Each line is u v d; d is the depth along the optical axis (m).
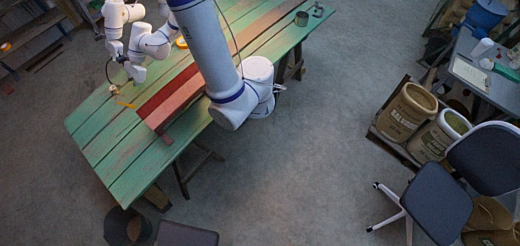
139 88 1.329
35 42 2.552
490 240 1.344
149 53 1.005
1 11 1.832
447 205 1.201
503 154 0.981
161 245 1.063
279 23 1.577
